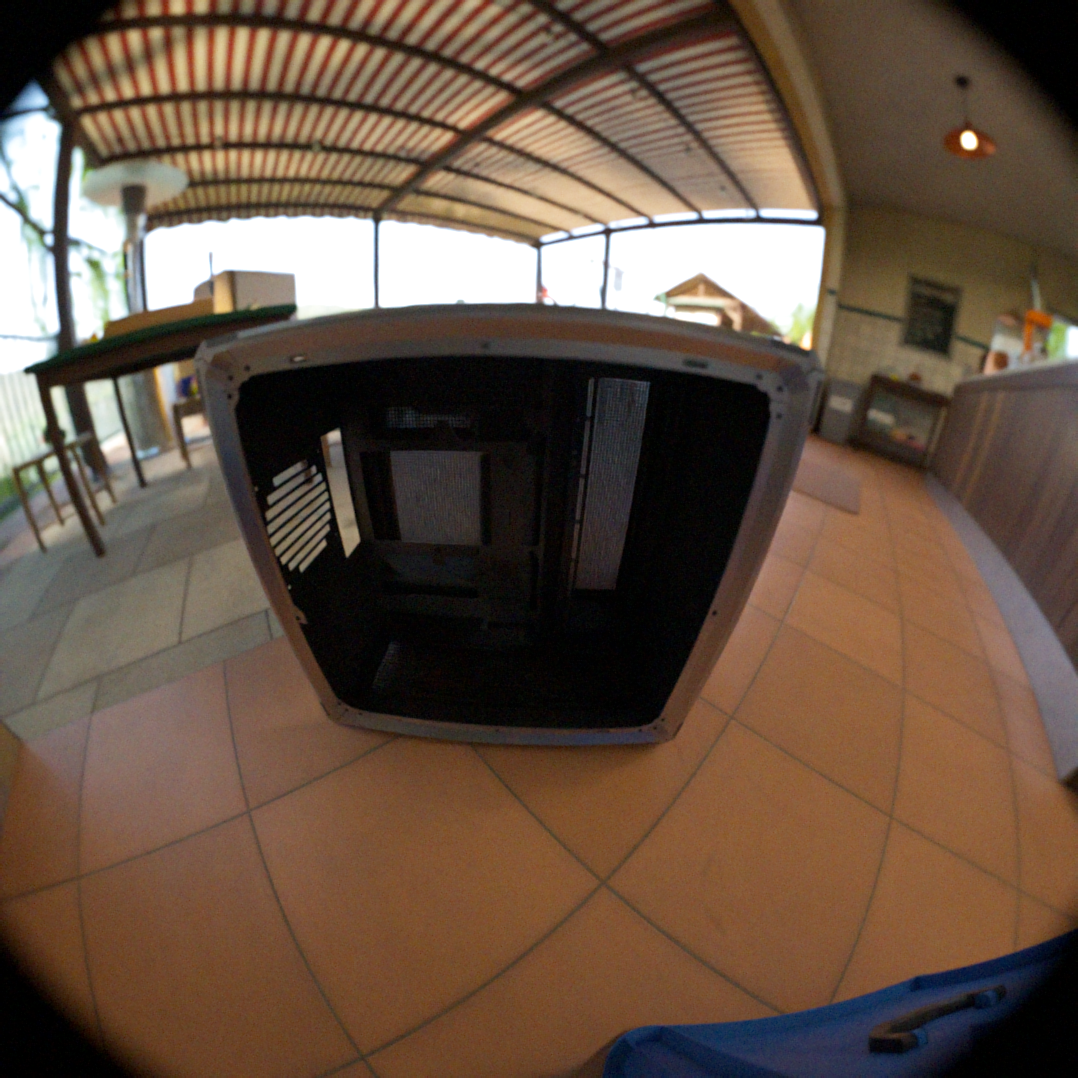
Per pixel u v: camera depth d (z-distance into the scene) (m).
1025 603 0.457
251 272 1.410
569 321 0.177
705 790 0.351
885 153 1.024
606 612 0.588
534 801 0.349
